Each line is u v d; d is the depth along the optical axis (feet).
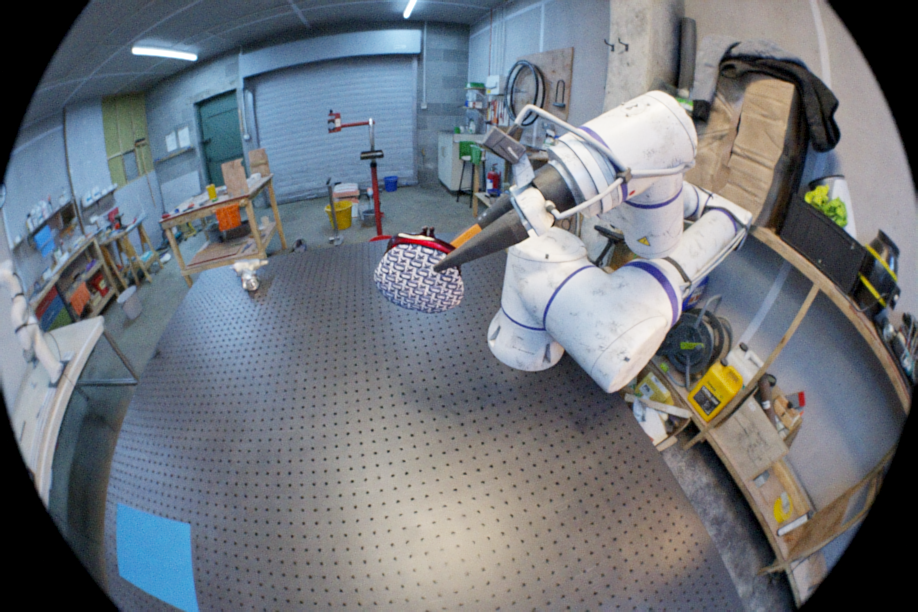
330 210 9.236
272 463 1.330
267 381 1.842
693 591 0.535
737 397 2.450
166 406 1.406
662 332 1.267
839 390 1.075
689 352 3.500
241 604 0.501
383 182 13.944
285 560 0.849
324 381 1.916
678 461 3.156
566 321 1.473
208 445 1.289
